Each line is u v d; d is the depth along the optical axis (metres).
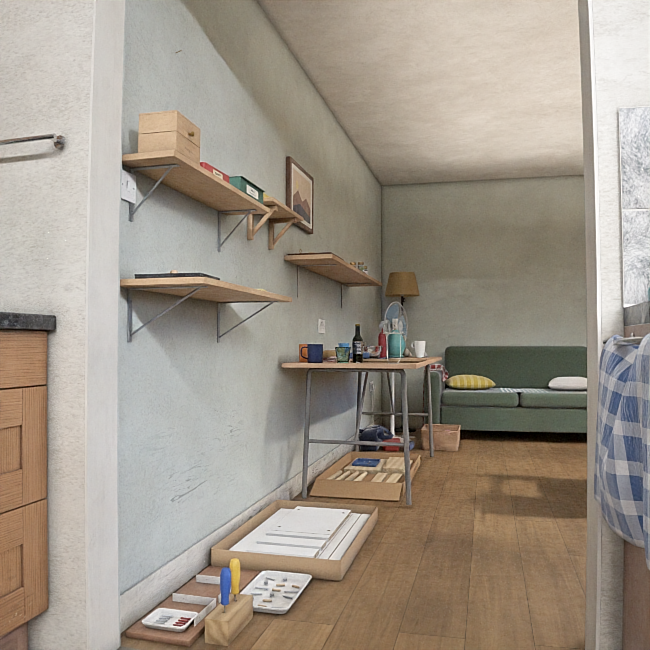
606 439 1.048
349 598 2.026
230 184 2.120
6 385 1.441
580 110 4.236
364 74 3.702
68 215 1.590
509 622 1.834
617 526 0.961
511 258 6.026
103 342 1.632
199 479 2.289
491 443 5.220
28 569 1.499
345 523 2.756
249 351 2.789
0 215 1.644
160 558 2.002
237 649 1.675
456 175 5.949
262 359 2.950
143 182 1.922
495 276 6.059
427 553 2.468
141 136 1.782
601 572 1.256
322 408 4.025
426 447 4.897
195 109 2.271
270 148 3.075
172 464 2.091
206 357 2.357
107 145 1.649
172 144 1.760
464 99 4.076
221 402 2.488
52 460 1.583
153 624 1.741
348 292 4.811
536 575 2.213
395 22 3.084
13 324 1.433
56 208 1.600
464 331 6.119
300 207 3.490
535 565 2.316
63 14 1.614
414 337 6.238
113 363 1.676
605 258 1.271
